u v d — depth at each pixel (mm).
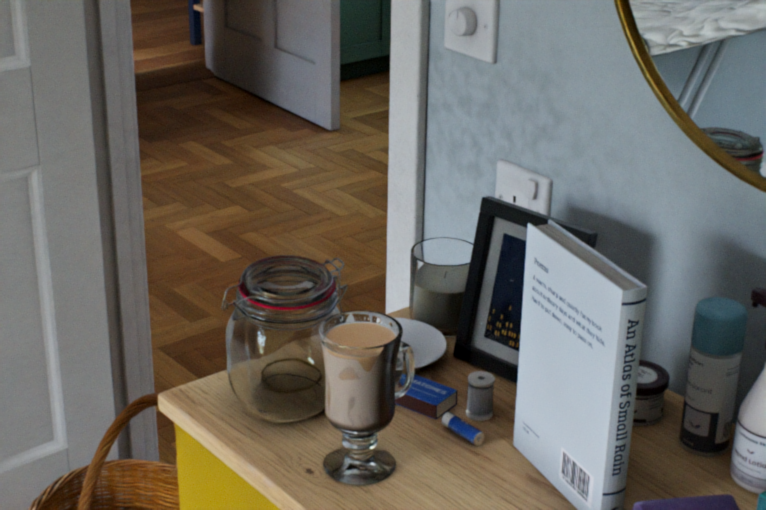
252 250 4019
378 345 1190
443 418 1315
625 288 1082
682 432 1290
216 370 3344
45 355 2499
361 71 5685
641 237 1402
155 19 6535
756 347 1315
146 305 2669
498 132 1539
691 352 1257
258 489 1247
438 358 1405
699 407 1262
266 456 1269
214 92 5457
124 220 2540
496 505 1201
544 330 1199
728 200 1298
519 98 1497
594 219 1450
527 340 1231
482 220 1406
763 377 1197
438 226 1672
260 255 3986
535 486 1229
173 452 2998
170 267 3899
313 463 1259
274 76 5254
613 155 1405
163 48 6055
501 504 1202
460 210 1629
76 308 2497
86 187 2426
